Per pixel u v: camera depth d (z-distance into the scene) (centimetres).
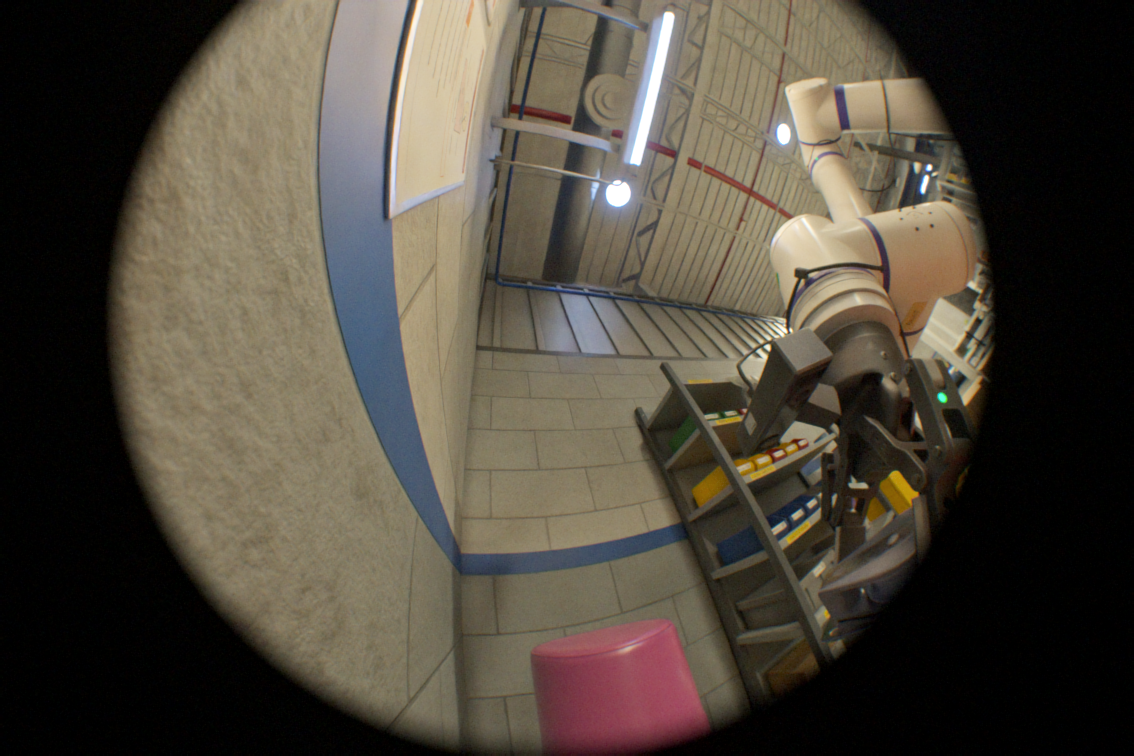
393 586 12.2
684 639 43.2
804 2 182.9
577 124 265.5
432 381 32.9
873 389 9.0
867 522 47.6
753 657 30.3
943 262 7.7
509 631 45.9
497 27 30.6
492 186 181.4
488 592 55.8
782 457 78.2
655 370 174.7
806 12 196.4
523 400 131.4
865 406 9.6
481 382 135.9
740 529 77.8
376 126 9.6
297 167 5.5
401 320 19.3
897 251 11.2
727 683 25.7
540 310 221.6
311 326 7.9
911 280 10.6
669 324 249.6
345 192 8.8
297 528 5.3
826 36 221.8
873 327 10.4
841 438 10.9
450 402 51.9
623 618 51.9
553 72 313.3
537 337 182.6
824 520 10.1
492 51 33.8
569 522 82.1
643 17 262.6
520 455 104.1
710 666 32.7
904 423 6.3
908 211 10.4
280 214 5.3
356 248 10.8
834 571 6.1
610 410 136.2
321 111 5.5
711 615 49.3
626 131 66.0
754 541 54.4
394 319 17.5
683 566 67.8
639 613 53.2
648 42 49.7
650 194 435.2
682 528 82.1
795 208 491.0
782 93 330.9
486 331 181.0
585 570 66.7
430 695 9.9
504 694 28.1
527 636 45.2
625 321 235.4
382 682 5.3
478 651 38.6
